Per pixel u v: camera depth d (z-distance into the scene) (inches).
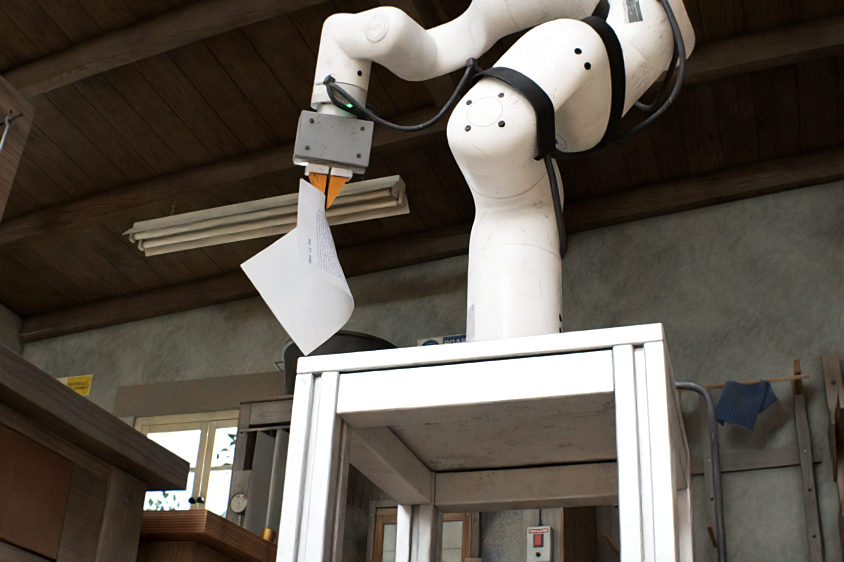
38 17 131.42
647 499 27.02
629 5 41.31
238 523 139.46
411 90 148.15
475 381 30.31
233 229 155.97
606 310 163.98
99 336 201.54
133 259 189.16
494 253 37.44
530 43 38.43
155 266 191.63
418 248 180.67
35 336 205.58
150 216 176.25
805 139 159.01
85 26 133.62
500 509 40.30
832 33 132.17
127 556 46.85
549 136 37.58
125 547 46.82
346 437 31.91
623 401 28.40
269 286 50.17
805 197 160.93
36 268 191.38
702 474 144.46
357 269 183.24
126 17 132.56
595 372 29.21
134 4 130.47
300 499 30.13
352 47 50.61
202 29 127.88
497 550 142.71
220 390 183.35
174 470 49.41
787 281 154.89
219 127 154.71
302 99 149.39
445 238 179.66
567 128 40.15
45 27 133.25
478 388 30.16
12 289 198.63
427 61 52.16
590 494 38.24
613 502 38.87
